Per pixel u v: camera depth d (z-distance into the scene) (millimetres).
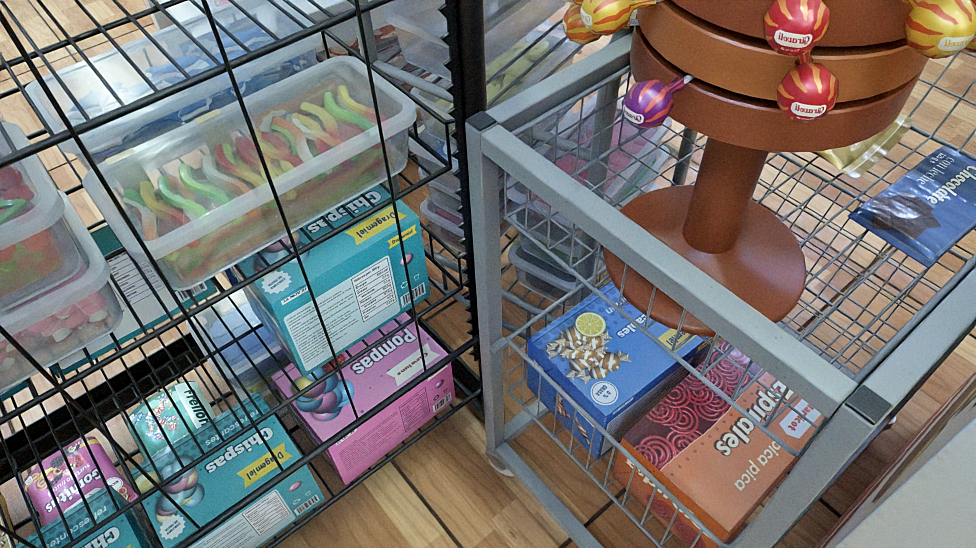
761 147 393
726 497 680
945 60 1701
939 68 1681
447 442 1090
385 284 746
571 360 777
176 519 787
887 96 377
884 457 1049
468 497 1032
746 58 358
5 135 420
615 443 702
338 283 693
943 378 1133
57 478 938
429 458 1074
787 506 478
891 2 323
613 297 832
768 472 695
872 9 325
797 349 408
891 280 1267
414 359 932
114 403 1045
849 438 393
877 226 602
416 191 1465
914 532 522
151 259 506
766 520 509
